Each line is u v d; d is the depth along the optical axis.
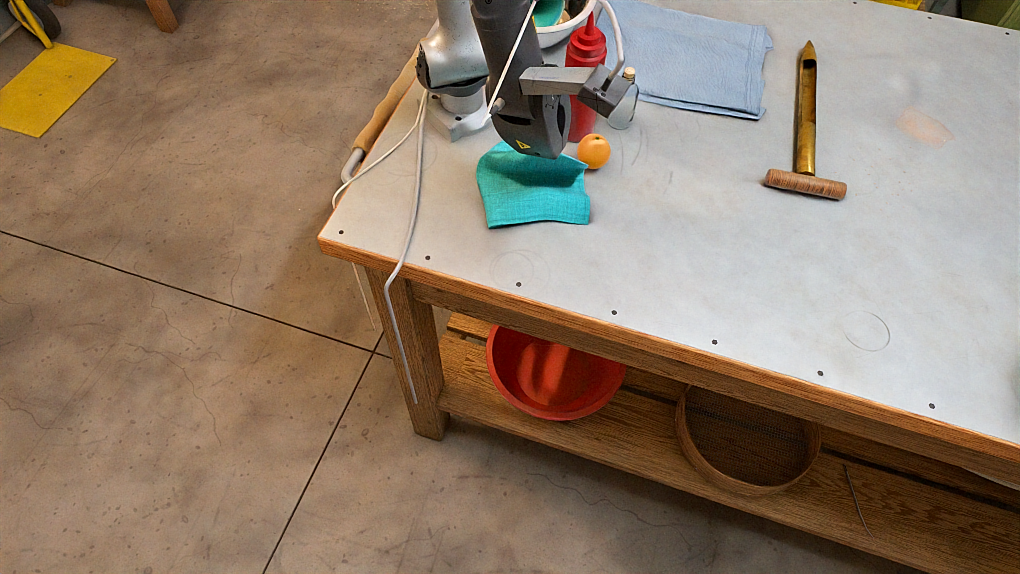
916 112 1.055
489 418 1.421
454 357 1.498
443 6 0.887
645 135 1.022
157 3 2.326
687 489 1.348
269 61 2.358
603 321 0.847
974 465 0.905
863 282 0.881
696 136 1.022
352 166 1.075
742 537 1.508
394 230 0.920
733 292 0.871
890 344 0.832
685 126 1.033
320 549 1.485
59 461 1.586
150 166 2.088
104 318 1.795
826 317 0.852
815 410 0.925
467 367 1.485
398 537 1.500
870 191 0.966
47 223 1.965
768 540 1.505
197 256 1.907
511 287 0.872
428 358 1.264
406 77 1.181
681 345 0.830
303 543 1.492
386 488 1.559
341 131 2.178
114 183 2.050
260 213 1.992
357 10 2.518
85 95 2.257
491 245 0.908
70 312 1.804
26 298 1.826
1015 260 0.903
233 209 2.000
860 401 0.795
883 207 0.950
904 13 1.190
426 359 1.251
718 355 0.823
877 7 1.199
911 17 1.184
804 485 1.351
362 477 1.572
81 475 1.568
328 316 1.805
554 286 0.873
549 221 0.931
